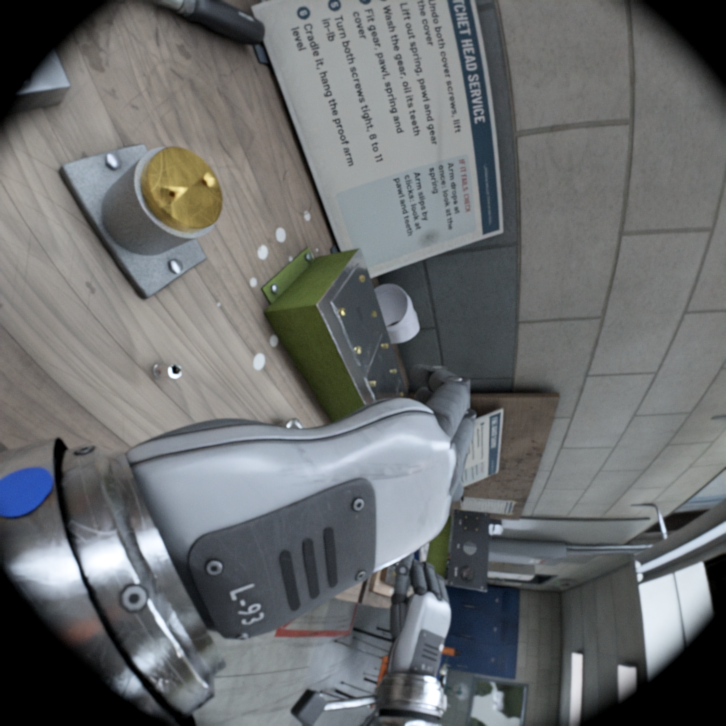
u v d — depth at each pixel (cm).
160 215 13.4
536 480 112.0
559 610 341.4
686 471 83.6
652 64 25.6
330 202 40.8
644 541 147.4
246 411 26.6
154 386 18.2
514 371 73.9
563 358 66.5
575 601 292.3
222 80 23.0
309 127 34.3
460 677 309.3
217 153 23.5
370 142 37.1
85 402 13.7
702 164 31.2
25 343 10.7
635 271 47.4
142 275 17.0
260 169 29.2
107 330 15.3
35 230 10.9
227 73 23.4
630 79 28.3
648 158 34.6
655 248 43.2
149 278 17.4
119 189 12.9
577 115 34.7
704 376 56.2
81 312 13.7
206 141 22.2
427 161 40.2
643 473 90.9
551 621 333.2
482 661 296.5
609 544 151.5
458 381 11.5
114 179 14.6
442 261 58.7
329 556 5.3
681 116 28.4
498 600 358.0
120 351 16.0
